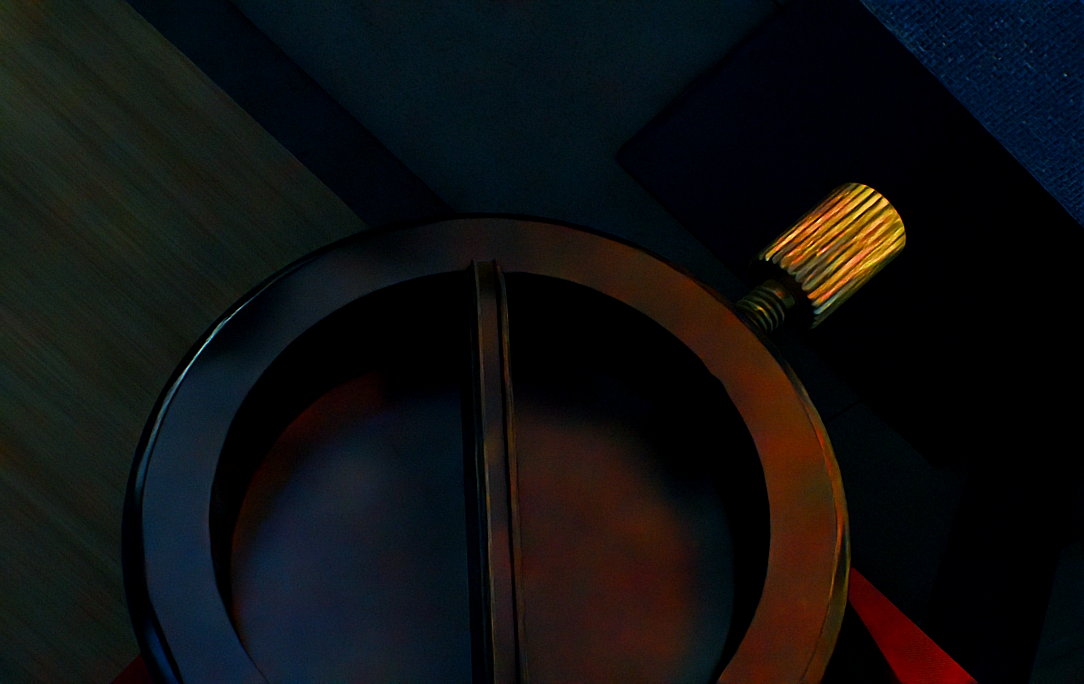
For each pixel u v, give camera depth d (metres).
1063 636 1.138
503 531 0.088
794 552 0.094
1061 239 1.069
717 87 1.099
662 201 1.165
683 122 1.123
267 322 0.098
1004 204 1.070
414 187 1.247
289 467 0.104
